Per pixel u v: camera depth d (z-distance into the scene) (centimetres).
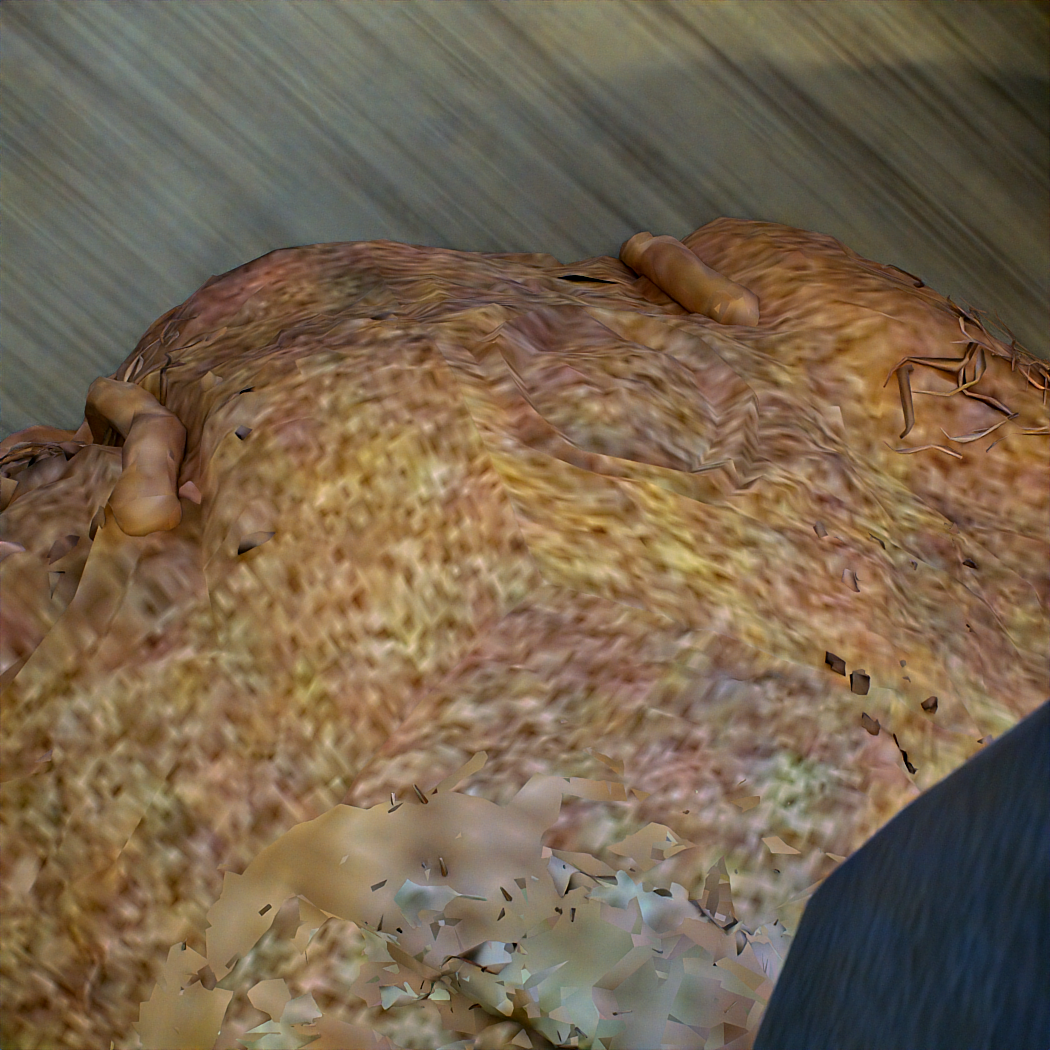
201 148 27.5
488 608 18.9
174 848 18.3
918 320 21.9
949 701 19.5
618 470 19.7
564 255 28.3
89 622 19.4
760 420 20.8
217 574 19.3
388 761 18.2
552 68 27.9
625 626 18.9
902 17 28.5
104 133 27.3
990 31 28.6
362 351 20.4
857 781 18.7
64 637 19.5
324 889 17.9
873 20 28.4
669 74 28.1
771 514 19.9
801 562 19.7
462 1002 17.5
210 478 19.9
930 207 28.8
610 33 28.0
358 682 18.5
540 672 18.7
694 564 19.3
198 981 17.9
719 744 18.6
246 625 19.0
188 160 27.5
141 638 19.2
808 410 21.0
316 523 19.3
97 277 27.5
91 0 27.1
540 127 28.0
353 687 18.5
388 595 19.0
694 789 18.2
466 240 28.1
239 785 18.3
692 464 20.2
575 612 18.9
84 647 19.4
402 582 19.0
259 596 19.1
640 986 17.4
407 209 27.9
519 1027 17.5
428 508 19.3
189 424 21.0
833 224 28.7
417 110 27.8
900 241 28.8
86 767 18.8
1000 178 28.9
